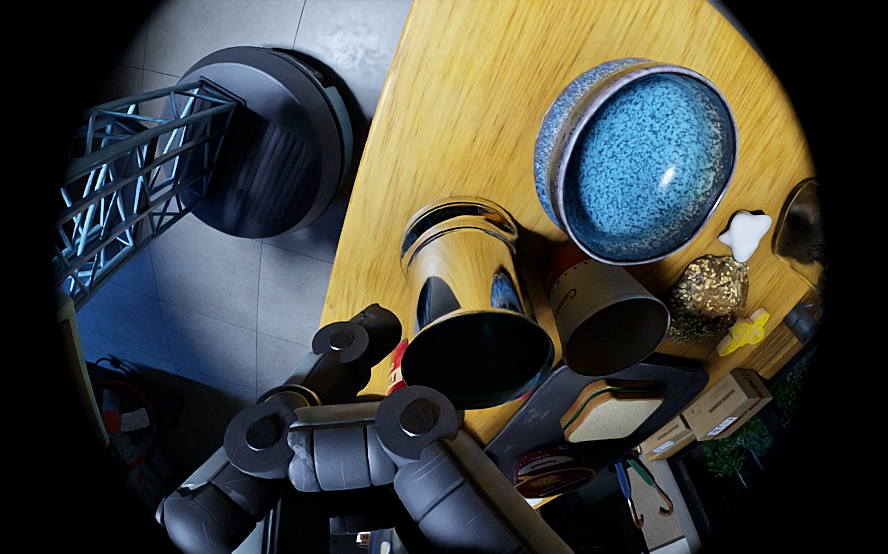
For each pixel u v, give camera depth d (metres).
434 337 0.234
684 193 0.199
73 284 0.414
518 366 0.200
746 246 0.237
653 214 0.217
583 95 0.150
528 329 0.206
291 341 1.677
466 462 0.074
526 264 0.280
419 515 0.069
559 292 0.234
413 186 0.237
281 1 0.828
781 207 0.251
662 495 1.580
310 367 0.126
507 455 0.493
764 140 0.213
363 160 0.225
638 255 0.197
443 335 0.241
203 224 1.261
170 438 2.480
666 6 0.164
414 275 0.210
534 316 0.173
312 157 0.844
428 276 0.192
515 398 0.190
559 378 0.373
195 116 0.572
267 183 0.876
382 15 0.882
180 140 0.761
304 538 0.076
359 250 0.266
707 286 0.270
